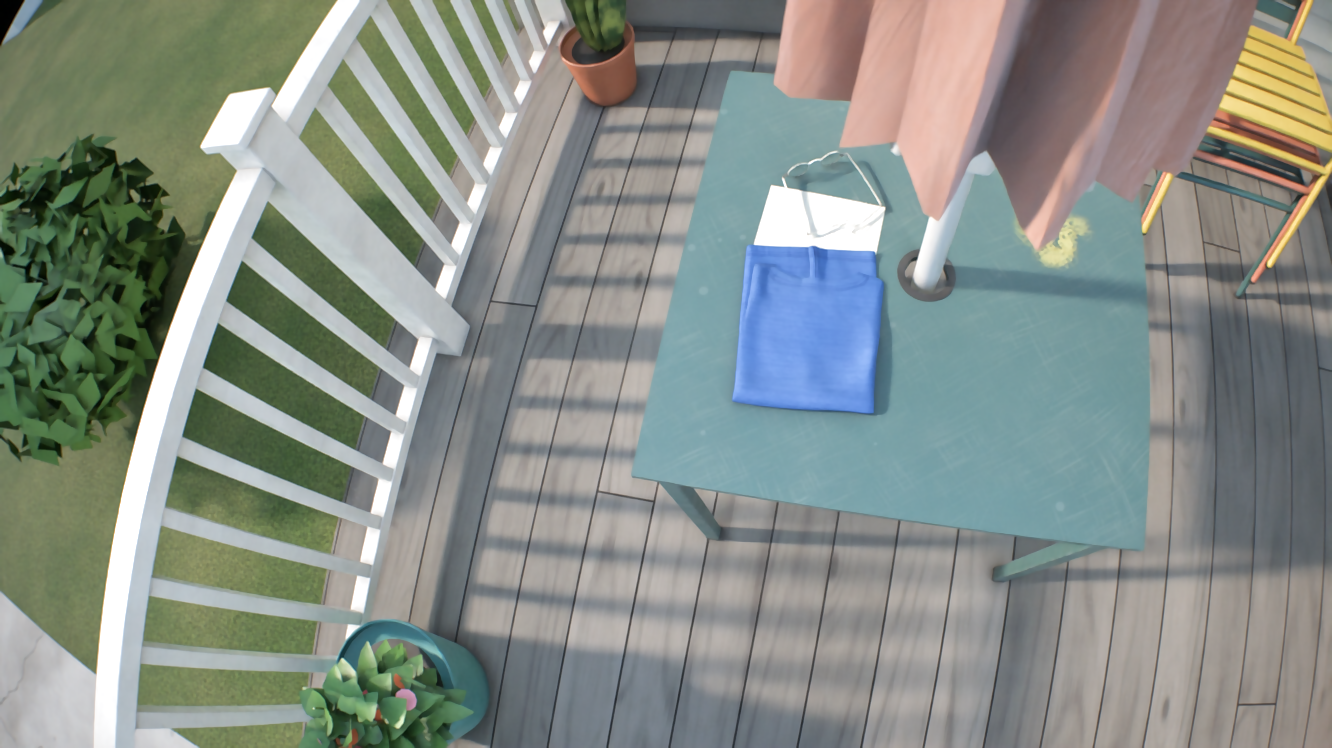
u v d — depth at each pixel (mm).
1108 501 947
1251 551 1575
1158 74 427
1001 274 1058
